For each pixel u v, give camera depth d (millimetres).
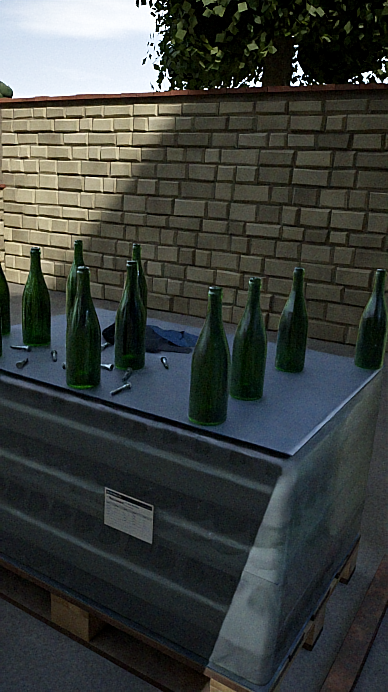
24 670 1502
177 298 5849
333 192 4813
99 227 6198
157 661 1530
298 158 4900
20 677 1480
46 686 1458
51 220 6540
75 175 6230
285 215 5056
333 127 4699
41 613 1677
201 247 5575
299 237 5034
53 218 6522
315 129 4764
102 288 6333
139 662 1524
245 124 5087
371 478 2659
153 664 1520
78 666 1526
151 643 1448
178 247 5734
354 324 4946
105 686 1469
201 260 5587
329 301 5034
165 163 5616
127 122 5717
